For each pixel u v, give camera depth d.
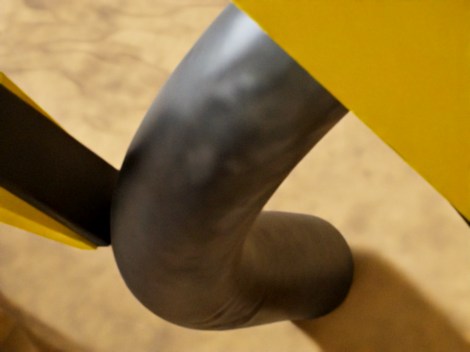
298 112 0.128
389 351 0.197
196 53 0.131
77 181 0.154
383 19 0.081
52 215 0.151
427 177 0.114
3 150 0.141
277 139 0.129
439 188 0.117
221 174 0.132
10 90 0.143
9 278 0.219
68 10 0.236
